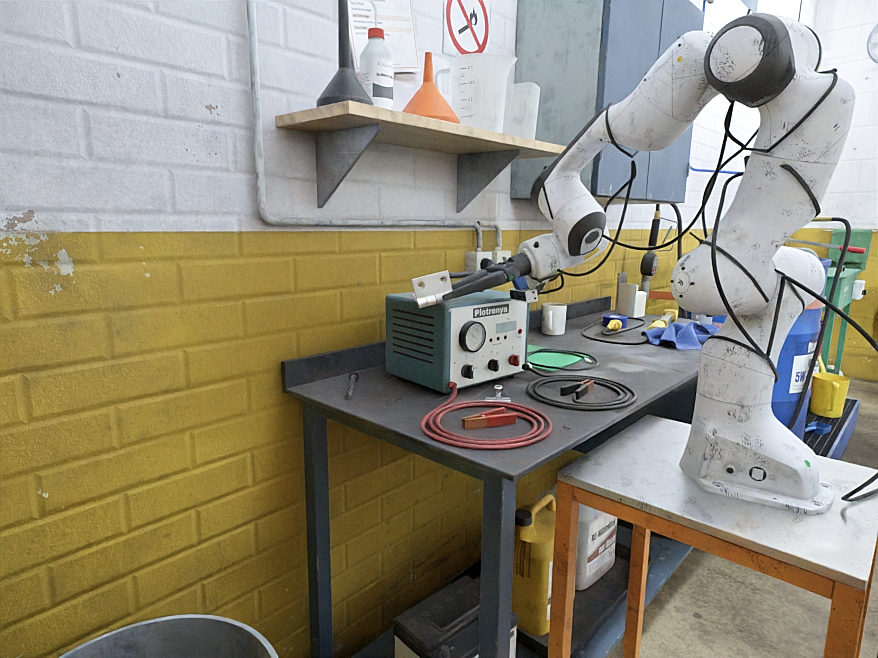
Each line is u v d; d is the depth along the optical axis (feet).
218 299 3.582
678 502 2.789
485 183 4.911
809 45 2.518
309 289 4.090
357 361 4.406
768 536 2.502
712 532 2.587
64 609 3.172
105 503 3.250
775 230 2.623
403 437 3.149
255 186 3.664
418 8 4.500
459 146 4.529
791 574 2.394
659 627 5.687
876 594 6.273
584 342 5.600
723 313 2.811
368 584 5.004
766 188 2.603
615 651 5.361
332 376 4.239
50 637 3.140
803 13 13.672
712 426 2.965
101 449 3.192
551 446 2.987
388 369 4.184
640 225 8.343
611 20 4.875
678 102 2.852
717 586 6.343
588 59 5.012
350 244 4.315
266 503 4.073
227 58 3.416
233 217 3.581
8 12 2.638
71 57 2.837
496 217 5.662
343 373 4.316
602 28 4.899
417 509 5.371
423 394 3.854
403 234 4.722
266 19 3.566
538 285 3.872
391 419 3.362
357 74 4.145
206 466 3.682
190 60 3.258
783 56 2.370
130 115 3.066
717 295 2.704
